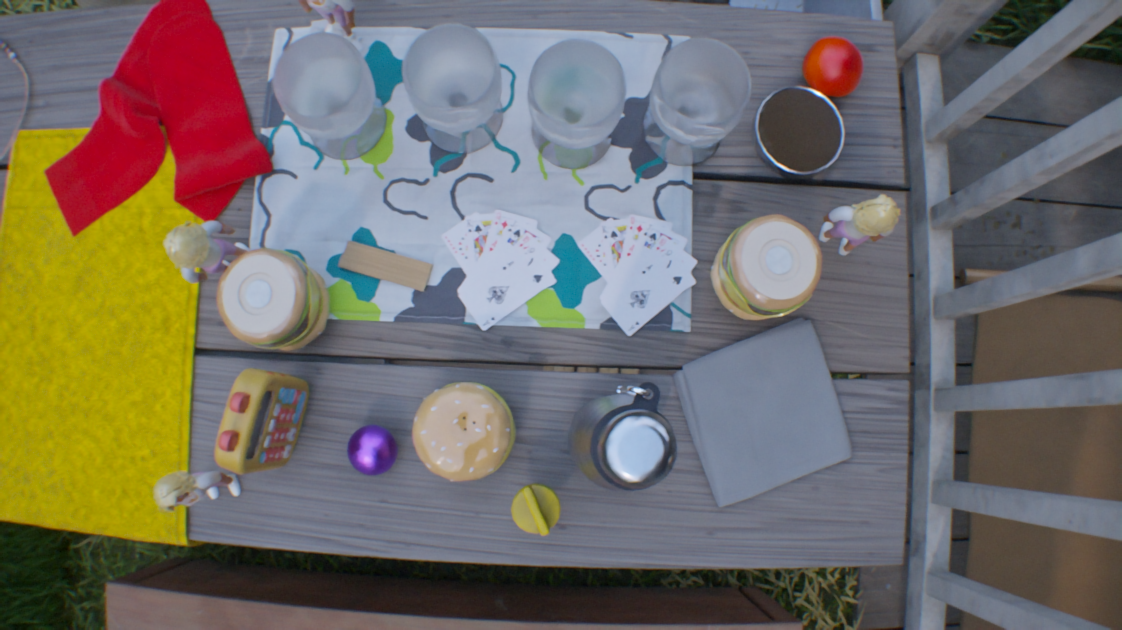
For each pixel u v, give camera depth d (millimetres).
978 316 1341
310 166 798
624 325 778
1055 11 1454
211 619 1043
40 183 794
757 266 696
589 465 589
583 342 780
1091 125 782
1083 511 771
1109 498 1306
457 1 821
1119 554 1293
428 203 795
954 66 1401
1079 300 1348
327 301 755
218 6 821
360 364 778
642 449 511
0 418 763
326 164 799
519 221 791
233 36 817
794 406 768
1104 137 760
